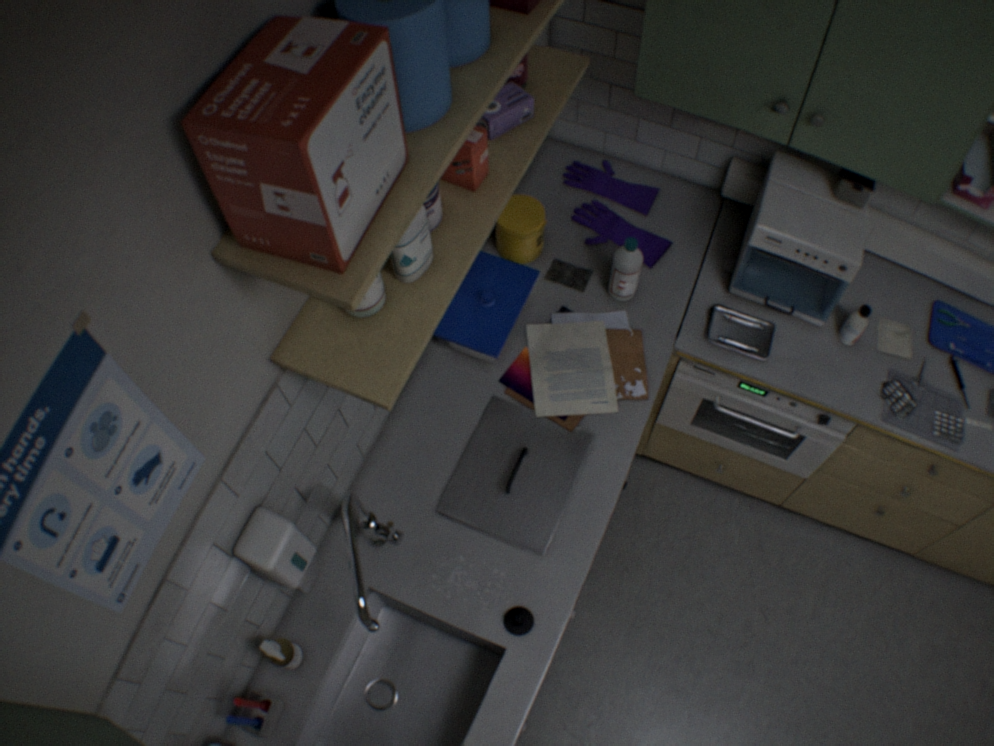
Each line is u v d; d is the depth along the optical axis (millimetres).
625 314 2014
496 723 1520
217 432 1140
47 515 785
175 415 1009
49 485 776
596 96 2111
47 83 575
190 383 1021
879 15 1165
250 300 1103
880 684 2315
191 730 1330
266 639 1588
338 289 919
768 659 2397
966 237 1875
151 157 771
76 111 628
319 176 784
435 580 1681
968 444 1795
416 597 1662
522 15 1195
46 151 611
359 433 1731
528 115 1470
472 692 1751
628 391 1895
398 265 1238
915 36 1161
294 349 1228
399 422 1875
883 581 2504
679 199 2212
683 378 2078
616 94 2071
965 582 2471
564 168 2280
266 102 752
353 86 786
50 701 861
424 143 1039
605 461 1813
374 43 796
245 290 1079
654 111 2066
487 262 1979
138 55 678
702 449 2435
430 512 1761
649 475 2749
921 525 2219
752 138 1986
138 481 964
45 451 755
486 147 1337
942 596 2454
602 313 2016
